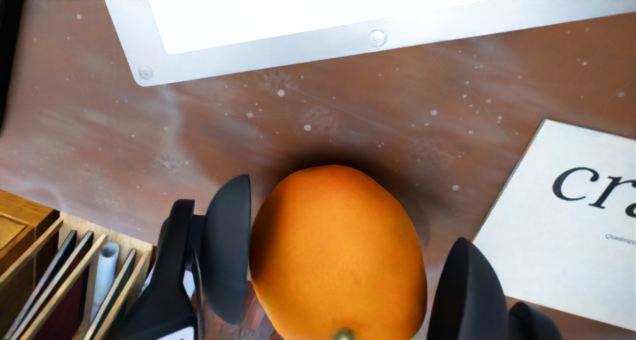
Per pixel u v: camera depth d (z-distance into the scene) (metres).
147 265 1.240
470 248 0.083
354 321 0.081
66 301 1.160
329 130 0.119
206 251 0.083
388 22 0.077
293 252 0.085
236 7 0.081
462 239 0.093
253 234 0.102
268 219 0.098
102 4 0.115
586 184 0.110
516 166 0.113
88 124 0.135
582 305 0.128
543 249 0.122
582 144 0.106
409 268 0.084
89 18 0.118
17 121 0.141
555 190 0.113
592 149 0.106
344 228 0.085
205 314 1.378
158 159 0.136
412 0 0.074
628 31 0.093
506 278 0.129
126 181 0.143
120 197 0.147
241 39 0.084
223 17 0.083
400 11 0.076
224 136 0.127
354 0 0.076
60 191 0.152
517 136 0.109
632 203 0.110
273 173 0.130
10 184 0.155
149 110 0.128
